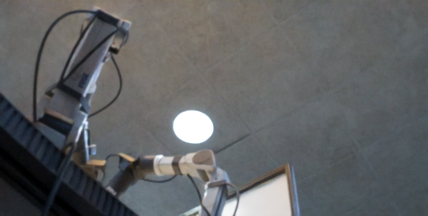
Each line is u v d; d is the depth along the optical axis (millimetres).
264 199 1452
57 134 632
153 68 2640
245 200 1515
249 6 2369
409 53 2479
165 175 3186
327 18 2383
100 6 2399
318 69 2589
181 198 3331
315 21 2400
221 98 2749
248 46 2519
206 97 2765
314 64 2570
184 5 2382
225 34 2481
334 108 2755
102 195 559
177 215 3458
